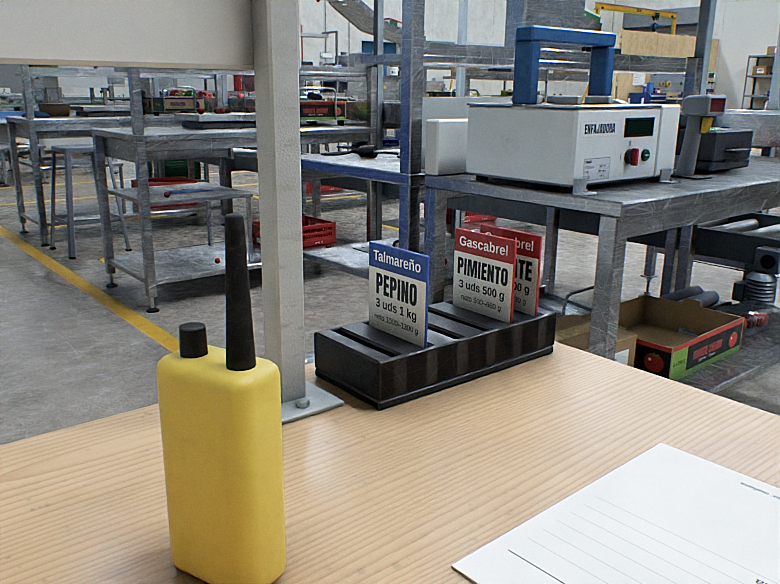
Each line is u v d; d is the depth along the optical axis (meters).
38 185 4.573
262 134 0.511
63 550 0.384
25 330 3.064
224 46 0.490
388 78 6.159
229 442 0.323
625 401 0.575
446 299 3.573
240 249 0.314
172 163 6.725
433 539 0.396
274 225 0.519
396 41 6.464
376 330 0.615
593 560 0.377
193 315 3.286
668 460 0.480
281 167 0.511
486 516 0.418
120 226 5.369
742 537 0.398
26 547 0.386
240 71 3.387
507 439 0.511
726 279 4.003
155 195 3.454
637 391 0.594
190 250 3.906
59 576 0.364
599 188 1.526
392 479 0.457
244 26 0.496
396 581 0.362
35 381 2.535
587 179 1.463
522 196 1.516
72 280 3.859
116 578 0.363
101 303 3.454
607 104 1.565
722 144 1.816
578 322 1.808
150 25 0.457
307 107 3.886
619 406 0.566
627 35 14.718
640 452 0.494
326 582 0.361
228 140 3.395
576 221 3.064
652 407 0.565
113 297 3.556
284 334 0.543
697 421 0.541
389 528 0.406
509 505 0.429
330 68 3.689
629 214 1.353
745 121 2.439
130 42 0.451
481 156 1.609
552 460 0.482
